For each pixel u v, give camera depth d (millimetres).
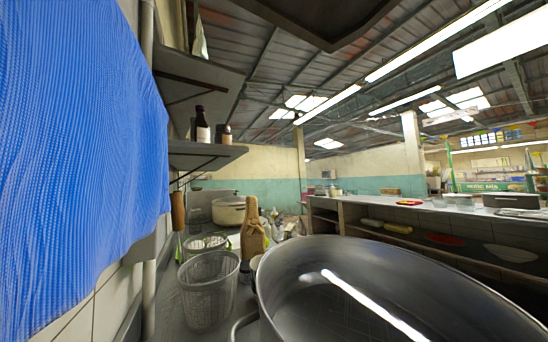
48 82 52
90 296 160
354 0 442
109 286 195
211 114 648
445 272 188
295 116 3928
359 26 453
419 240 1145
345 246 294
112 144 83
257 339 250
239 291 362
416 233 1289
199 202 1073
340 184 5093
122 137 94
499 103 5363
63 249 55
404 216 1530
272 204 3304
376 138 9343
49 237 51
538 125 5855
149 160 136
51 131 53
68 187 58
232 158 507
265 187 3270
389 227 1369
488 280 1056
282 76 3548
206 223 979
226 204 846
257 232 483
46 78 51
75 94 62
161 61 361
